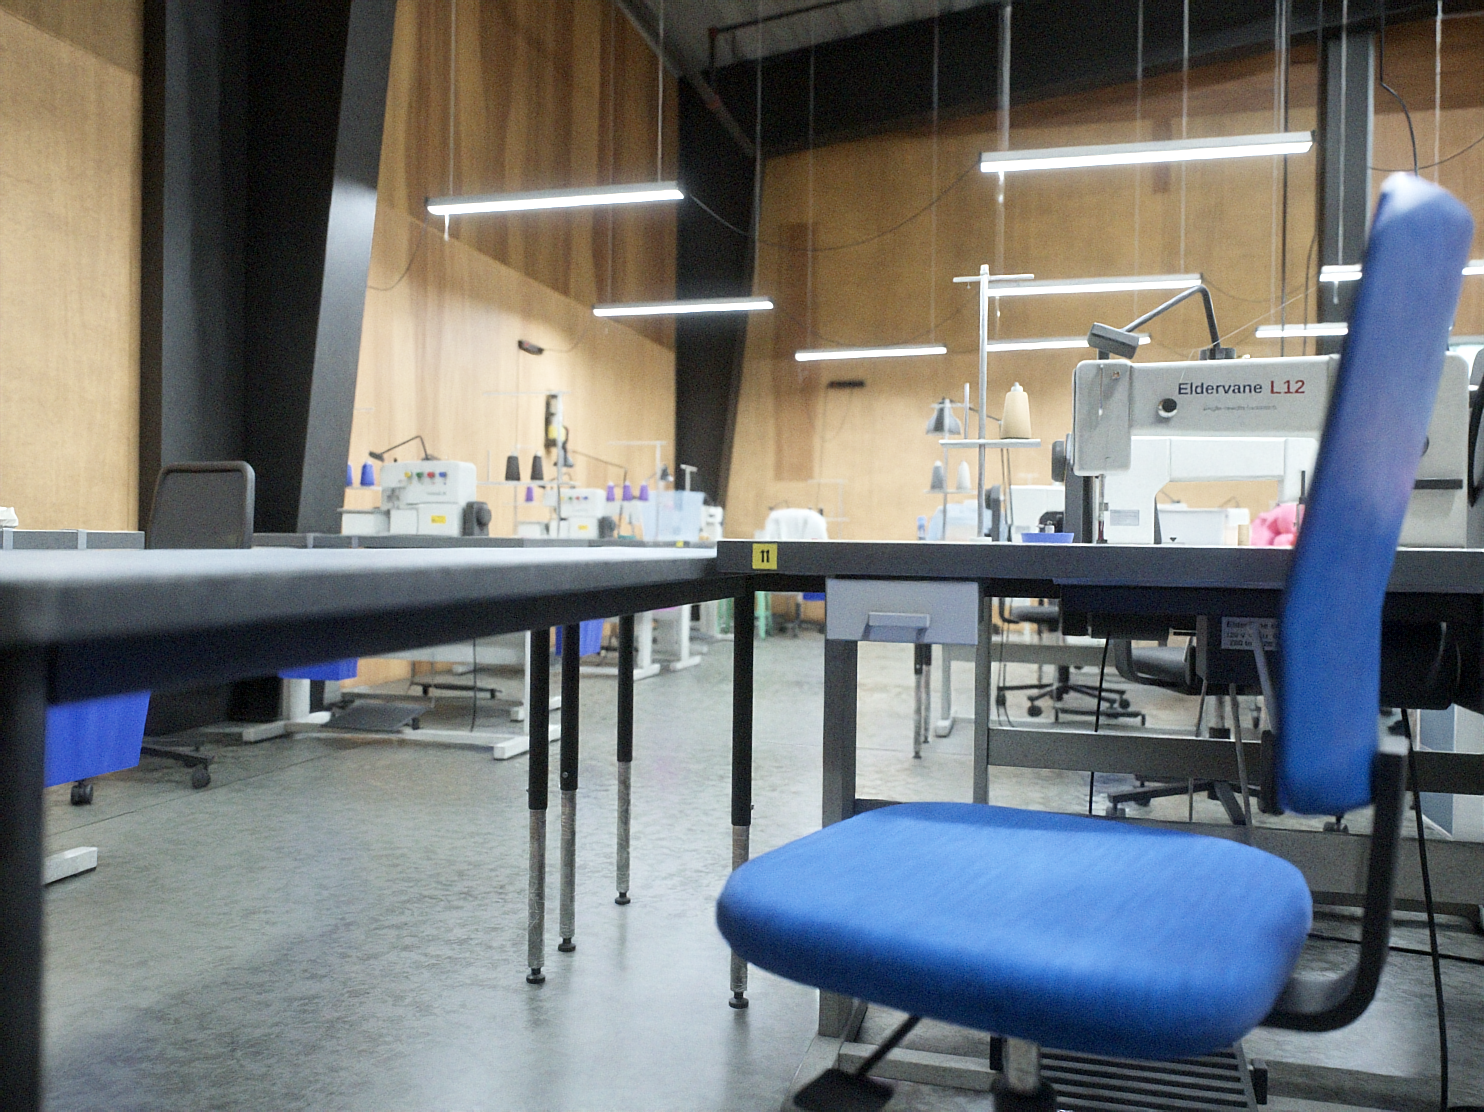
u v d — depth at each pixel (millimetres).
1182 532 3963
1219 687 3045
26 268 3836
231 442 4663
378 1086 1591
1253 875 1025
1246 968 811
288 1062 1659
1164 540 3982
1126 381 1472
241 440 4720
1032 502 4653
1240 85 9653
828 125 10247
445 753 4045
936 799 3426
